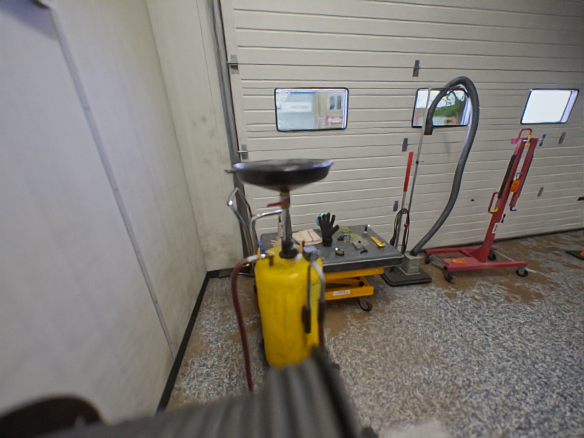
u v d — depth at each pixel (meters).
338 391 0.281
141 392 0.891
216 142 1.675
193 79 1.504
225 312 1.660
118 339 0.790
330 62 1.580
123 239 0.875
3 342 0.453
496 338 1.363
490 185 2.278
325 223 1.491
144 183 1.081
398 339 1.382
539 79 1.948
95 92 0.800
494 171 2.222
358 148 1.856
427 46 1.668
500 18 1.696
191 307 1.554
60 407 0.386
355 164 1.903
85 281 0.672
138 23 1.188
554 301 1.643
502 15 1.691
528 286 1.816
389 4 1.521
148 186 1.118
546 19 1.767
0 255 0.463
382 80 1.694
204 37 1.433
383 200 2.092
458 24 1.657
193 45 1.437
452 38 1.682
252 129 1.642
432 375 1.165
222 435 0.298
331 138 1.781
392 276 1.918
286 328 0.948
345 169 1.906
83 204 0.694
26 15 0.571
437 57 1.711
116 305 0.797
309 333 0.996
